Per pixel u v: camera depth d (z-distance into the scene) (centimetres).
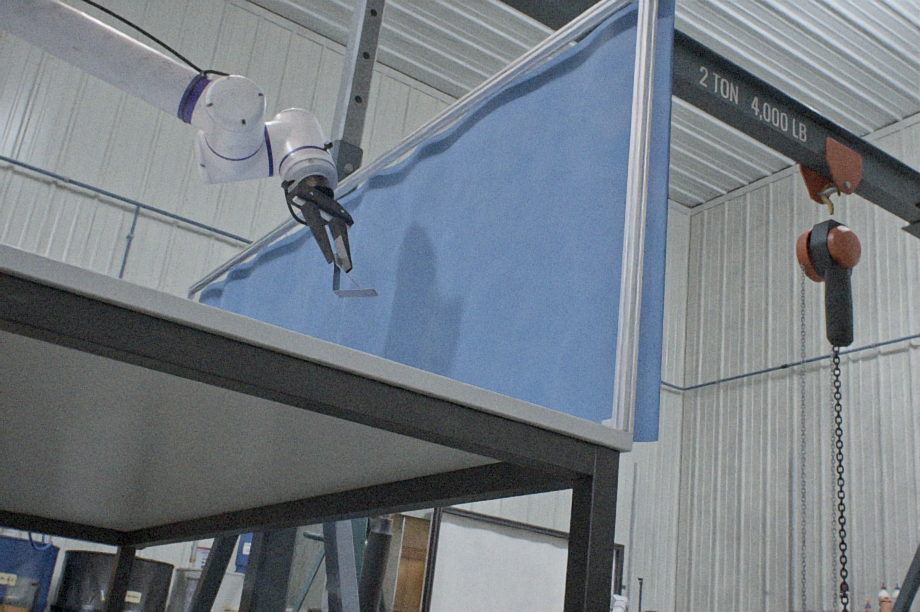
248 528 200.0
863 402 737.0
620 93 149.6
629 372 125.8
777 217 860.7
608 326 135.5
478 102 181.5
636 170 134.8
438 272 180.7
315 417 123.4
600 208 144.5
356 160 283.3
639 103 138.7
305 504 180.9
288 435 134.5
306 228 243.2
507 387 152.4
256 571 240.9
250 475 166.2
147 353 91.7
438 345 171.0
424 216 191.9
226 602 554.3
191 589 536.3
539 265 155.1
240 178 184.2
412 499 151.4
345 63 296.3
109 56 167.4
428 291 183.3
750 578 774.7
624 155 144.4
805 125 421.7
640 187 134.8
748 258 875.3
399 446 133.6
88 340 89.0
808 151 412.4
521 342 152.9
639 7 145.5
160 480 180.8
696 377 885.6
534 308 152.8
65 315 88.3
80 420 139.7
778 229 855.9
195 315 94.2
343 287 214.6
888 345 733.1
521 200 164.4
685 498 854.6
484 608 634.1
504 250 163.5
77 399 127.9
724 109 390.4
